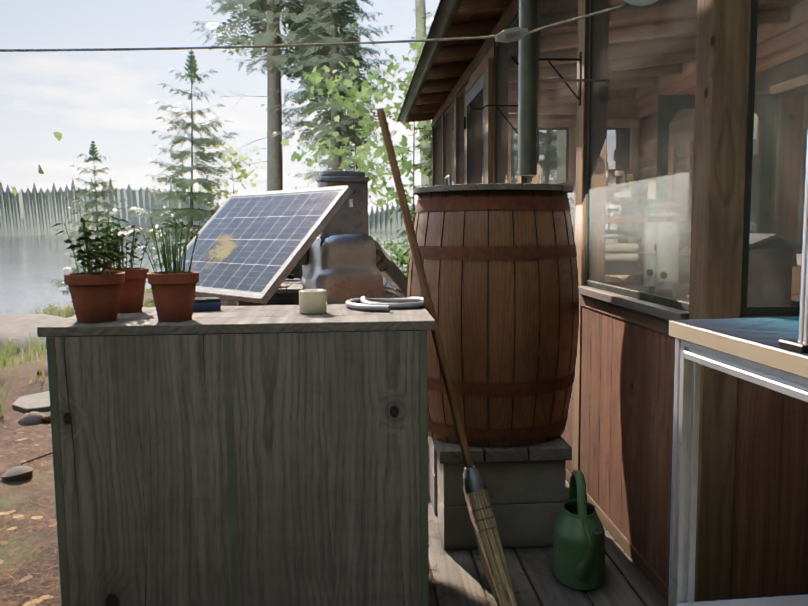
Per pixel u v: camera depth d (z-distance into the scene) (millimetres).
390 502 1838
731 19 1743
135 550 1809
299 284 4918
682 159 7329
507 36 1743
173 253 1855
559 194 2400
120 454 1784
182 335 1765
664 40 5945
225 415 1791
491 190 2306
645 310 2129
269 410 1796
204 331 1769
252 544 1826
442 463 2353
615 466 2473
